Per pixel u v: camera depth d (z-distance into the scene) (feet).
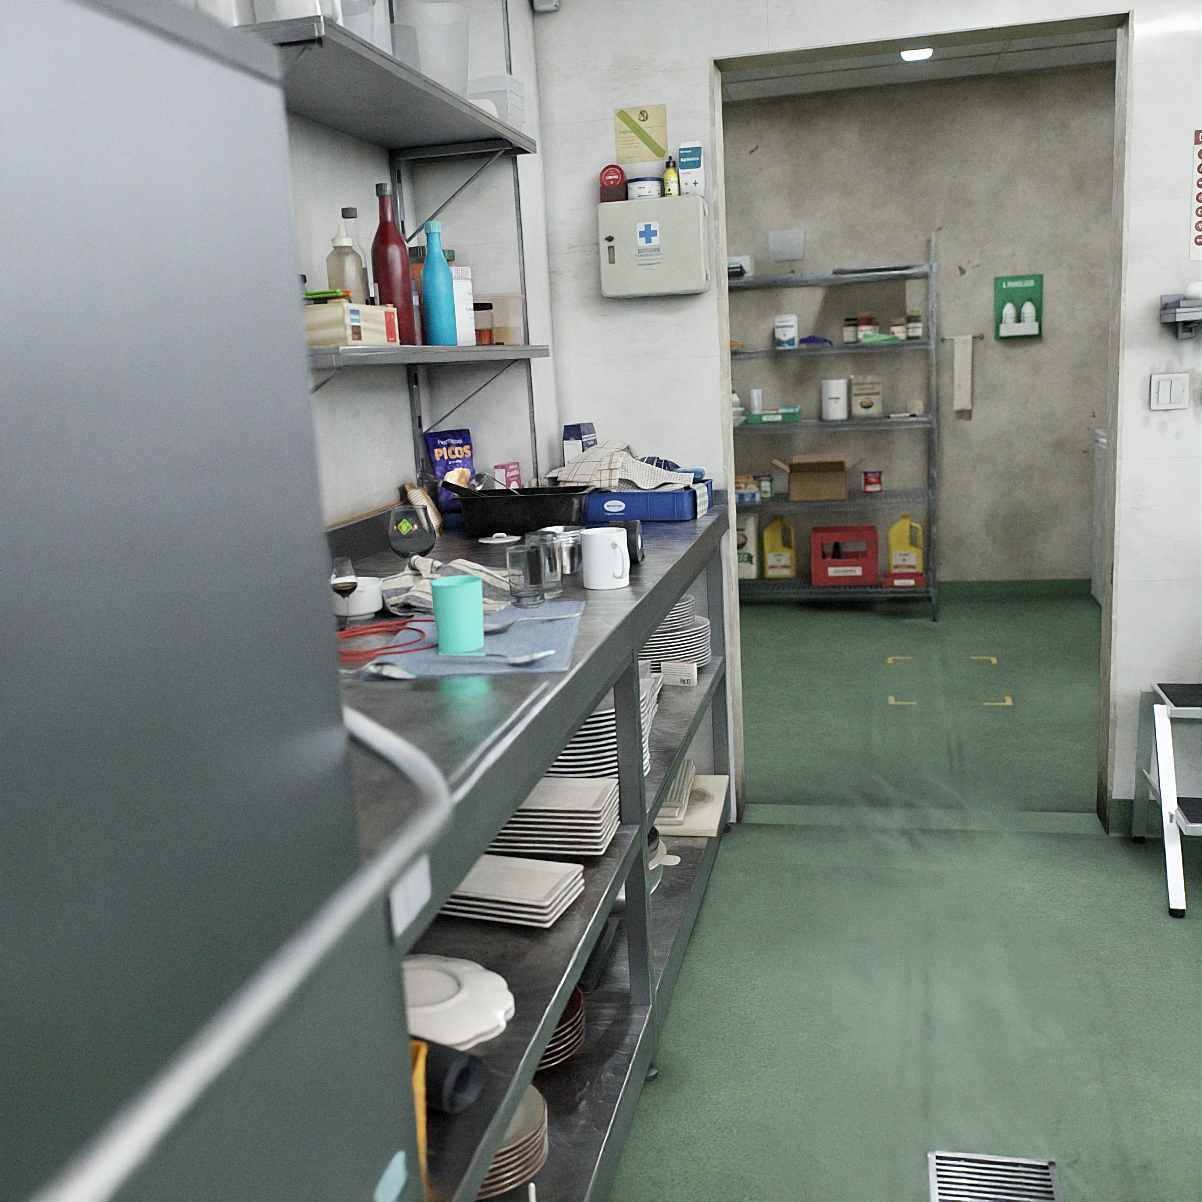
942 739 13.366
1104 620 10.574
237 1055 1.954
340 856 3.011
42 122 1.962
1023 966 8.467
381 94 7.553
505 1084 4.564
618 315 10.620
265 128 2.679
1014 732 13.461
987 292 19.348
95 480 2.085
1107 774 10.513
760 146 19.660
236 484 2.542
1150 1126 6.695
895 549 19.776
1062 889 9.603
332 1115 2.893
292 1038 2.702
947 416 19.871
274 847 2.684
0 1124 1.845
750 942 9.037
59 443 1.994
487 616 6.431
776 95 19.341
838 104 19.270
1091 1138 6.624
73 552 2.026
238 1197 2.470
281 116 2.751
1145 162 9.463
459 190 9.444
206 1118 2.356
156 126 2.273
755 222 19.919
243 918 2.551
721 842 10.910
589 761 7.229
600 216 10.128
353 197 8.832
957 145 19.007
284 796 2.732
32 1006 1.917
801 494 19.446
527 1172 5.673
